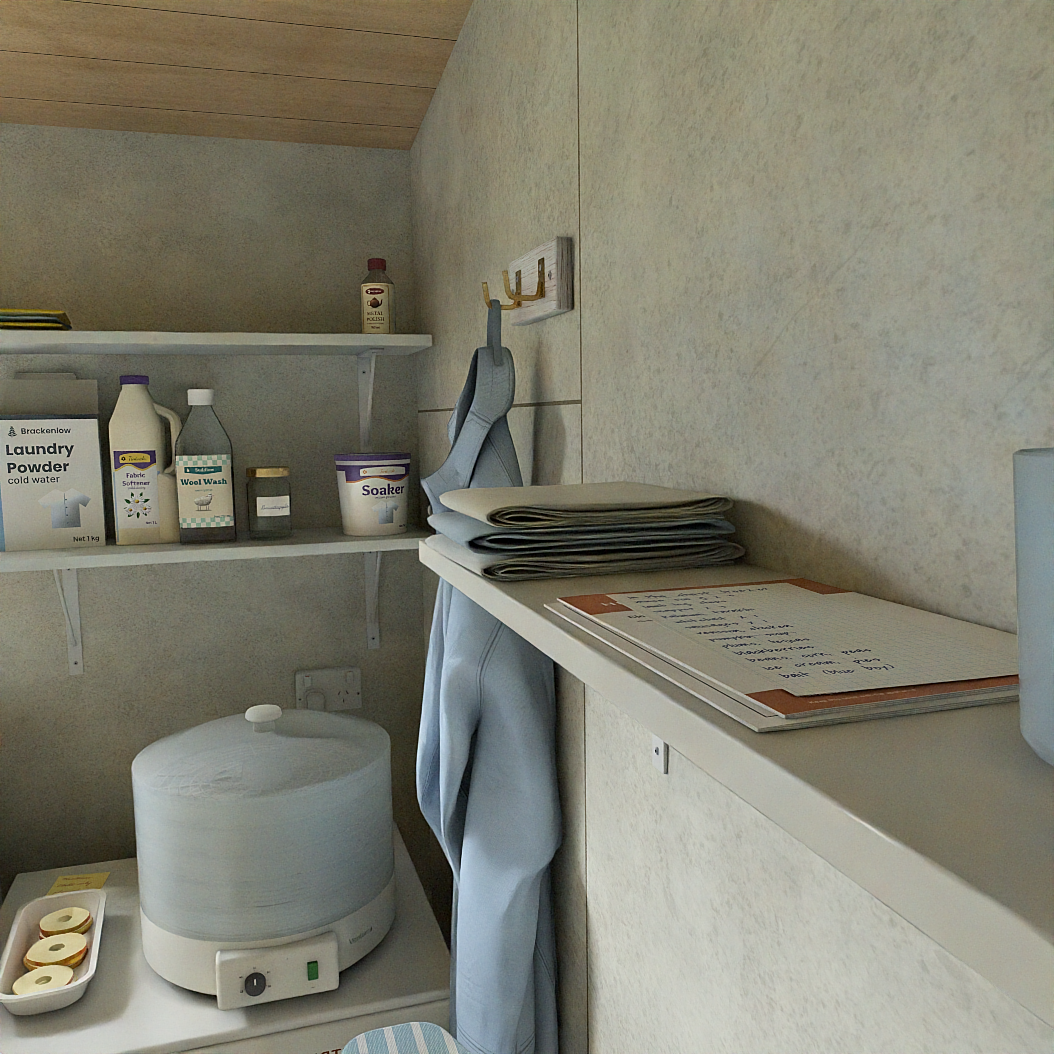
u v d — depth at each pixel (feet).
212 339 4.585
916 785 0.818
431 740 3.615
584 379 2.957
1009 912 0.611
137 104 4.741
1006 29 1.318
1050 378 1.276
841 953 1.799
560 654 1.450
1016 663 1.142
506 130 3.627
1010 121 1.319
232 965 3.630
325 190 5.358
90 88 4.555
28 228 4.940
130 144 5.041
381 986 3.868
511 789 3.286
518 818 3.273
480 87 3.953
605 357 2.783
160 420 4.943
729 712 1.009
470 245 4.243
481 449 3.296
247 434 5.367
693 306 2.243
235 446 5.354
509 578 1.882
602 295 2.782
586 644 1.347
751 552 2.043
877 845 0.735
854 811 0.767
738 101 2.005
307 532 5.302
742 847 2.144
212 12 3.974
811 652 1.213
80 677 5.235
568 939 3.383
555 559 1.893
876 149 1.591
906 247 1.533
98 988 3.886
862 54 1.614
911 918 0.701
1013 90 1.312
